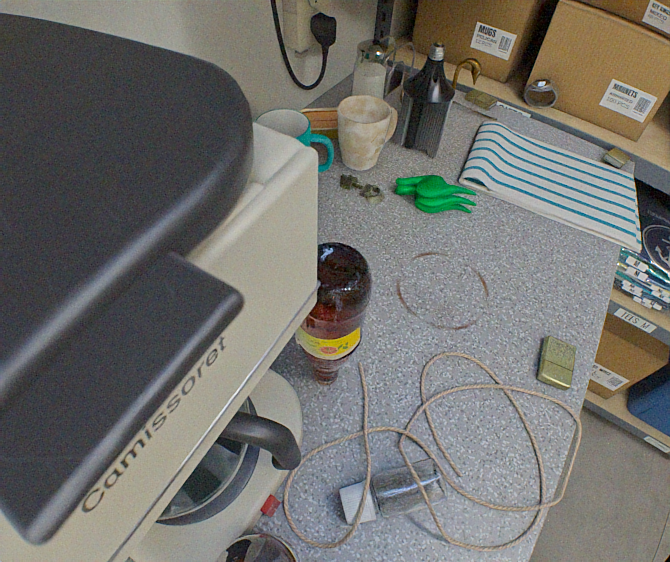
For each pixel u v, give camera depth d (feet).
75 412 0.214
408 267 1.681
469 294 1.602
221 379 0.480
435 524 1.106
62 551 0.320
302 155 0.429
